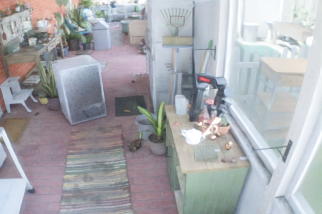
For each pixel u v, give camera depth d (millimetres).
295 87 1173
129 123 3389
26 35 4453
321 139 1033
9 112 3671
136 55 6092
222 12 1857
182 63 3071
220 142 1726
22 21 4295
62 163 2663
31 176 2458
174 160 2003
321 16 786
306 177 1095
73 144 2963
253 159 1509
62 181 2414
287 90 1249
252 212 1555
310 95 920
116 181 2423
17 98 3589
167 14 2737
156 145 2703
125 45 6975
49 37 4482
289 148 1085
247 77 1742
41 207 2093
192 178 1548
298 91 1150
